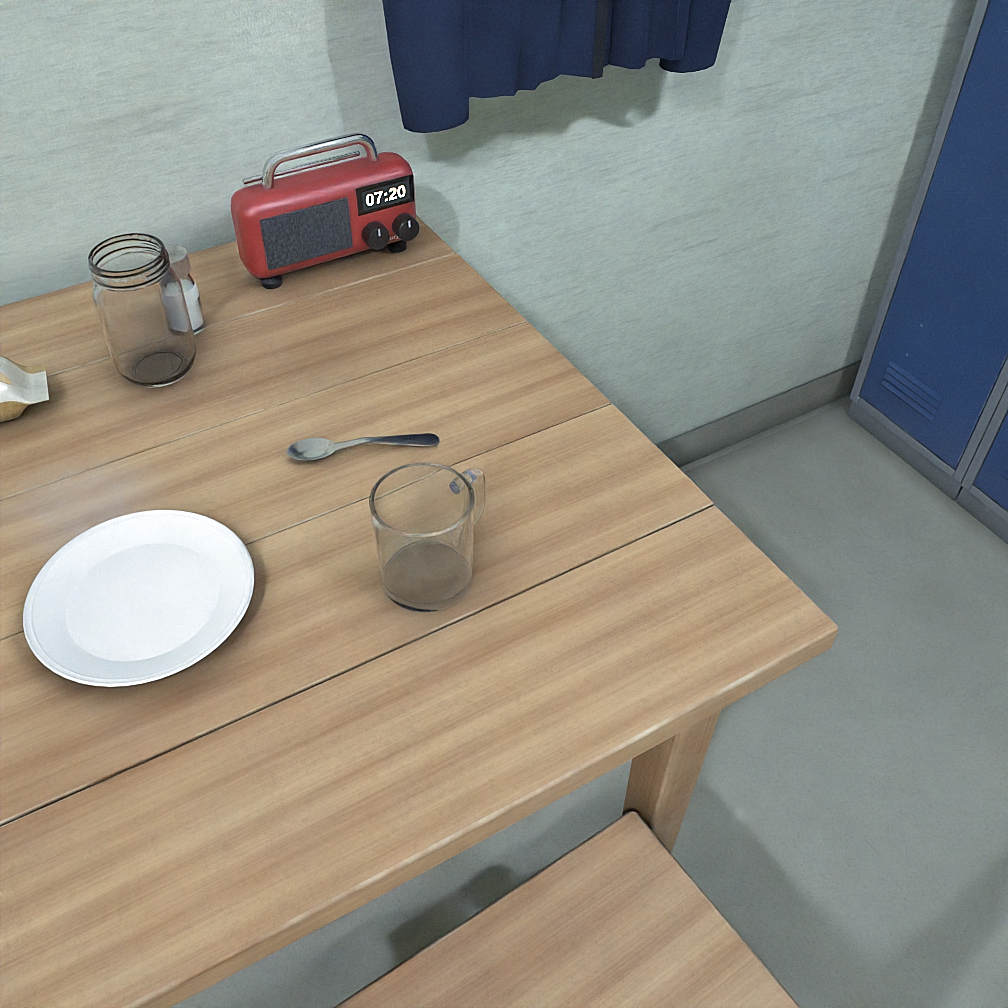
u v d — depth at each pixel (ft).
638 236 4.908
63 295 3.412
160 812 2.056
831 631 2.427
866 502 6.217
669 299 5.335
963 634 5.483
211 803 2.073
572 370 3.143
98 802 2.069
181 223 3.623
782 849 4.578
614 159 4.512
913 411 6.229
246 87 3.429
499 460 2.841
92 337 3.238
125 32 3.109
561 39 3.511
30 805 2.060
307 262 3.435
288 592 2.485
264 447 2.867
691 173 4.822
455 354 3.194
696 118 4.611
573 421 2.967
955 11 5.064
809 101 4.929
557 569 2.552
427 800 2.088
